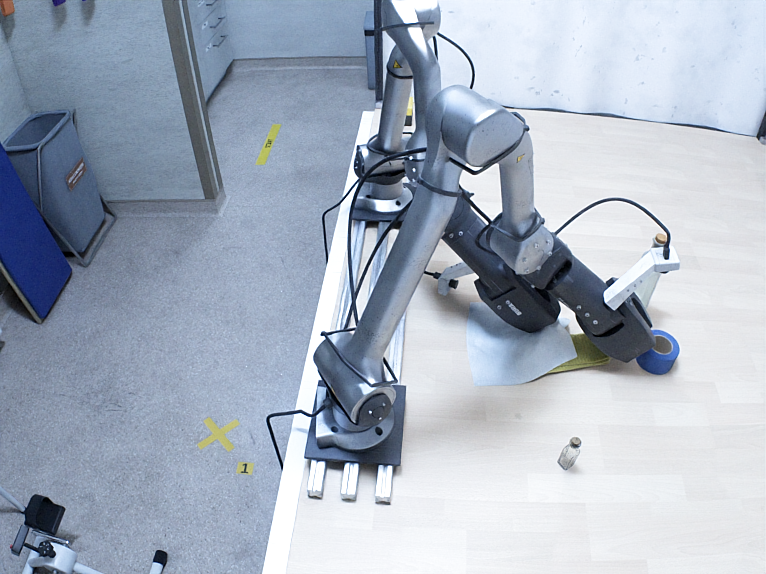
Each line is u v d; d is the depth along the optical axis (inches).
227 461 66.18
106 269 90.47
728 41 51.24
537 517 28.73
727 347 36.38
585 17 52.16
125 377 74.88
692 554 26.47
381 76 58.08
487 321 38.51
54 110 83.03
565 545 27.52
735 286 40.62
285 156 113.03
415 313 39.18
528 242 27.69
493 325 38.25
